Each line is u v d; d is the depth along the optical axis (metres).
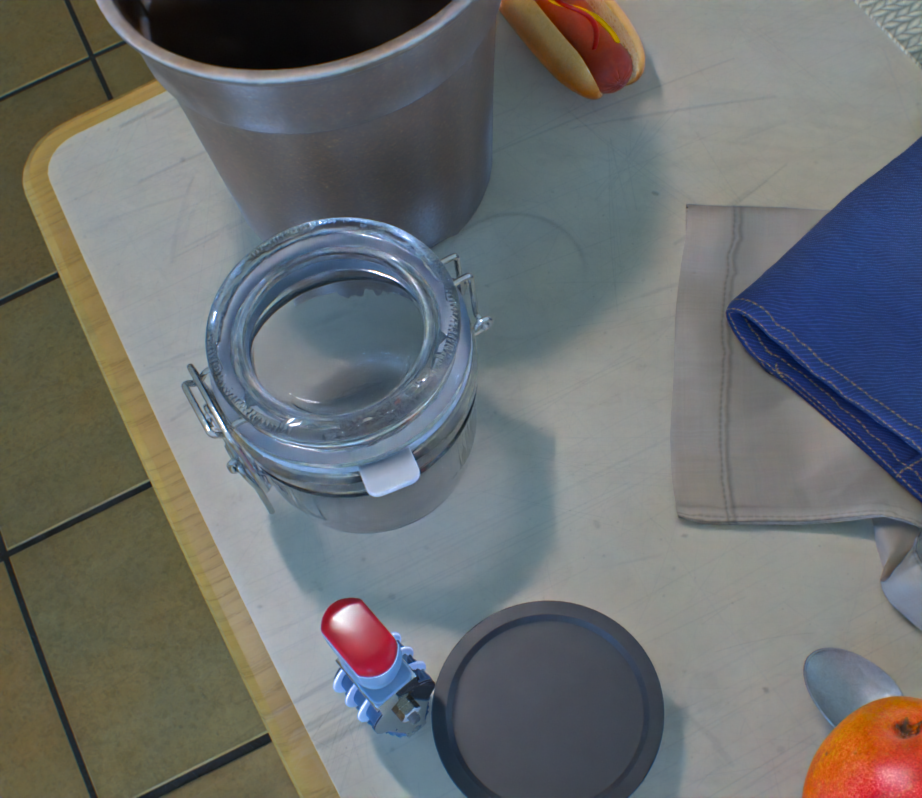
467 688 0.467
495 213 0.584
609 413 0.537
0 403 1.415
